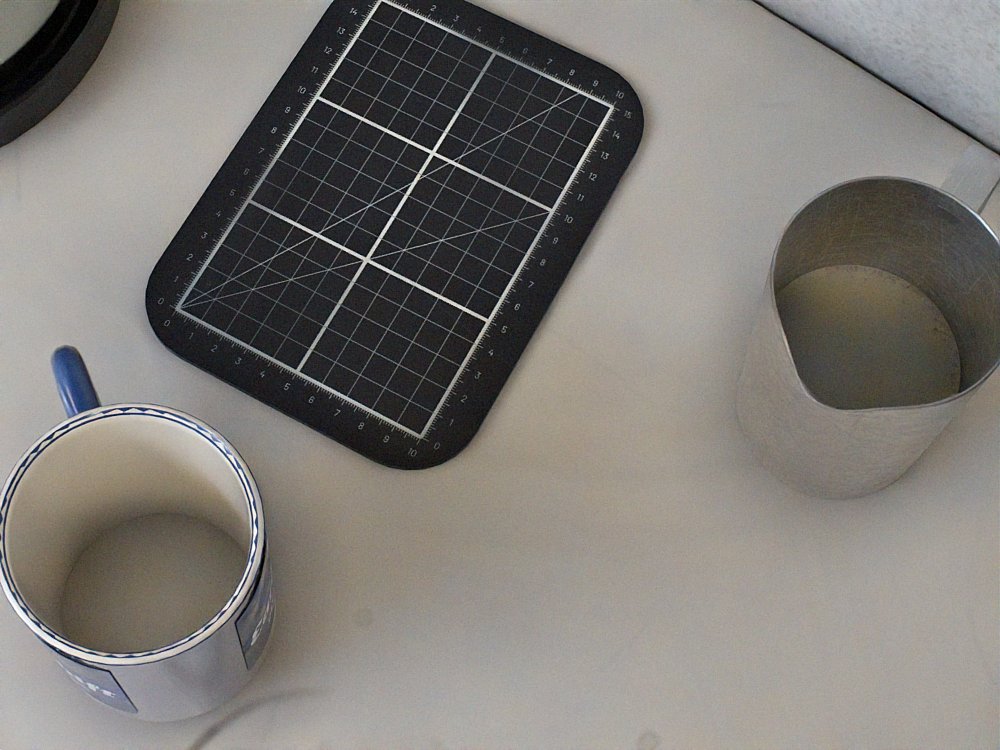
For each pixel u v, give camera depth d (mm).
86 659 550
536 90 739
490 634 646
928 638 638
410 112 736
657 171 725
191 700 609
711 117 735
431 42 750
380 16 756
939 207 610
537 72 743
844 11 729
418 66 745
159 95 747
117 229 721
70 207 726
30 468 579
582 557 657
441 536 662
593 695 634
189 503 649
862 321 648
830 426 600
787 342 581
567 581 653
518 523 663
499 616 648
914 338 644
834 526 658
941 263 631
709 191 720
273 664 643
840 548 655
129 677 566
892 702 629
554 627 646
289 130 734
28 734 634
